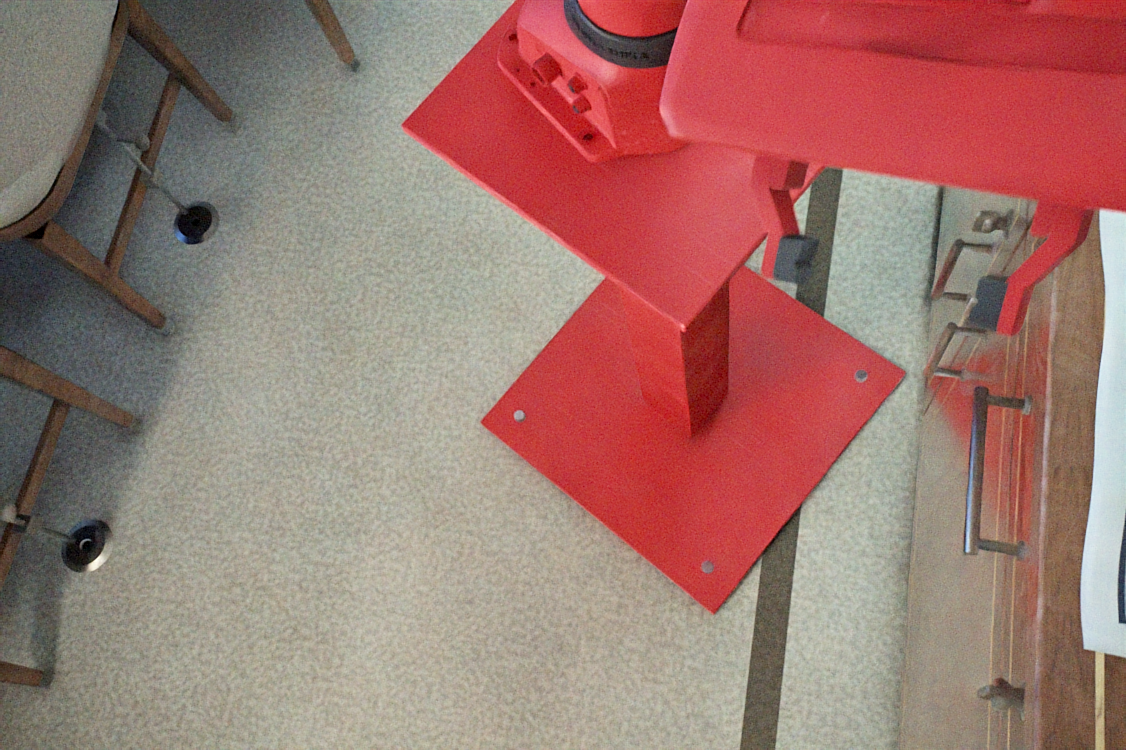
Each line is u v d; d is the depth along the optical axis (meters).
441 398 1.880
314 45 2.186
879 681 1.616
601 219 0.952
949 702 1.155
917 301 1.805
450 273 1.962
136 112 2.196
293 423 1.909
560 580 1.739
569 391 1.834
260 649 1.779
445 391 1.884
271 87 2.167
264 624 1.792
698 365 1.523
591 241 0.946
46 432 1.775
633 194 0.955
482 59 1.030
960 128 0.371
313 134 2.113
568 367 1.849
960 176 0.373
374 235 2.015
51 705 1.804
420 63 2.131
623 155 0.970
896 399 1.754
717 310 1.427
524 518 1.783
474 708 1.693
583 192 0.964
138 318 2.032
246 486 1.882
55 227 1.700
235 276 2.031
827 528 1.701
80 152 1.699
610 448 1.788
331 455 1.876
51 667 1.826
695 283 0.917
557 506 1.781
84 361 2.018
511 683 1.697
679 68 0.424
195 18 2.255
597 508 1.757
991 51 0.365
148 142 1.811
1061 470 0.824
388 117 2.100
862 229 1.864
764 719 1.622
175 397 1.963
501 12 2.142
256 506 1.866
